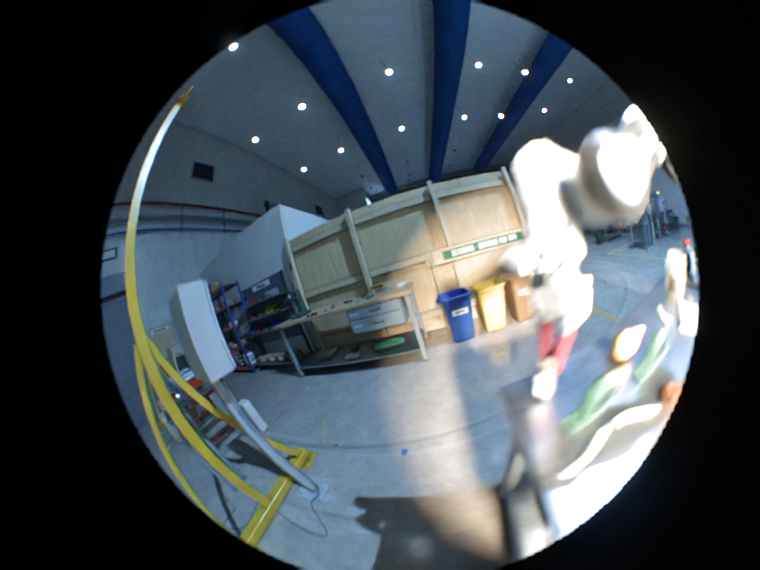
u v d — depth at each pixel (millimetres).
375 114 6796
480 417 1013
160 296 1822
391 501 522
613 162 52
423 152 12208
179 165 1787
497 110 6898
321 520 337
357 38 1622
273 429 1215
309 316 2192
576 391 198
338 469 794
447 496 494
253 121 3817
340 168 11442
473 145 11857
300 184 10585
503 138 8583
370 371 2167
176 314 362
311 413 1489
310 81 3253
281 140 6099
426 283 2740
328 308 2431
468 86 4971
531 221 201
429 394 1464
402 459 844
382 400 1548
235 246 3036
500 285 1977
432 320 2826
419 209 2564
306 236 2830
